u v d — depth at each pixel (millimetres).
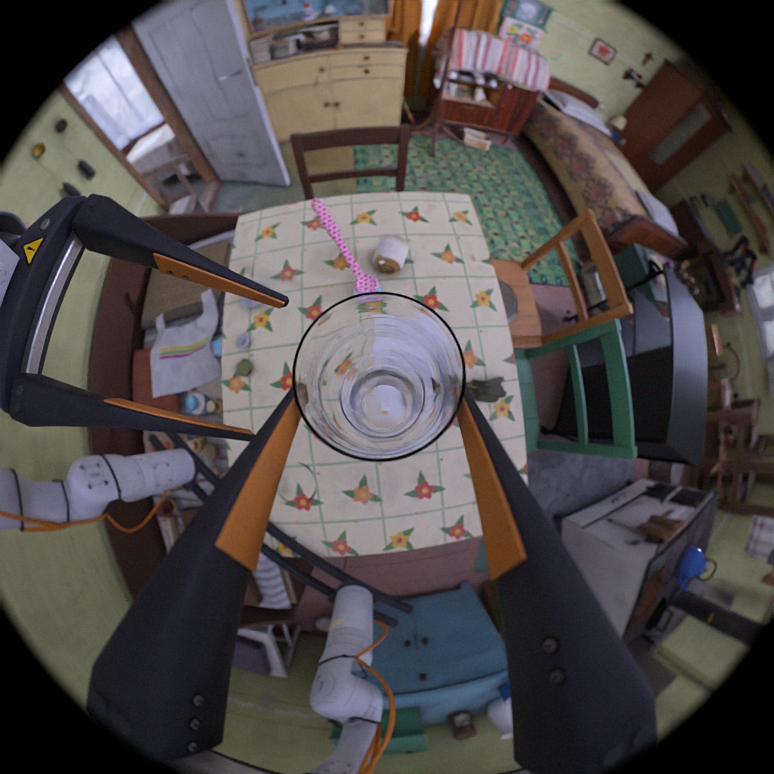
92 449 508
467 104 1212
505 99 1091
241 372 533
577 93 942
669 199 1349
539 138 1353
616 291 548
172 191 1406
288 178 1365
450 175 1512
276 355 555
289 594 833
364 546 519
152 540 695
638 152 1091
